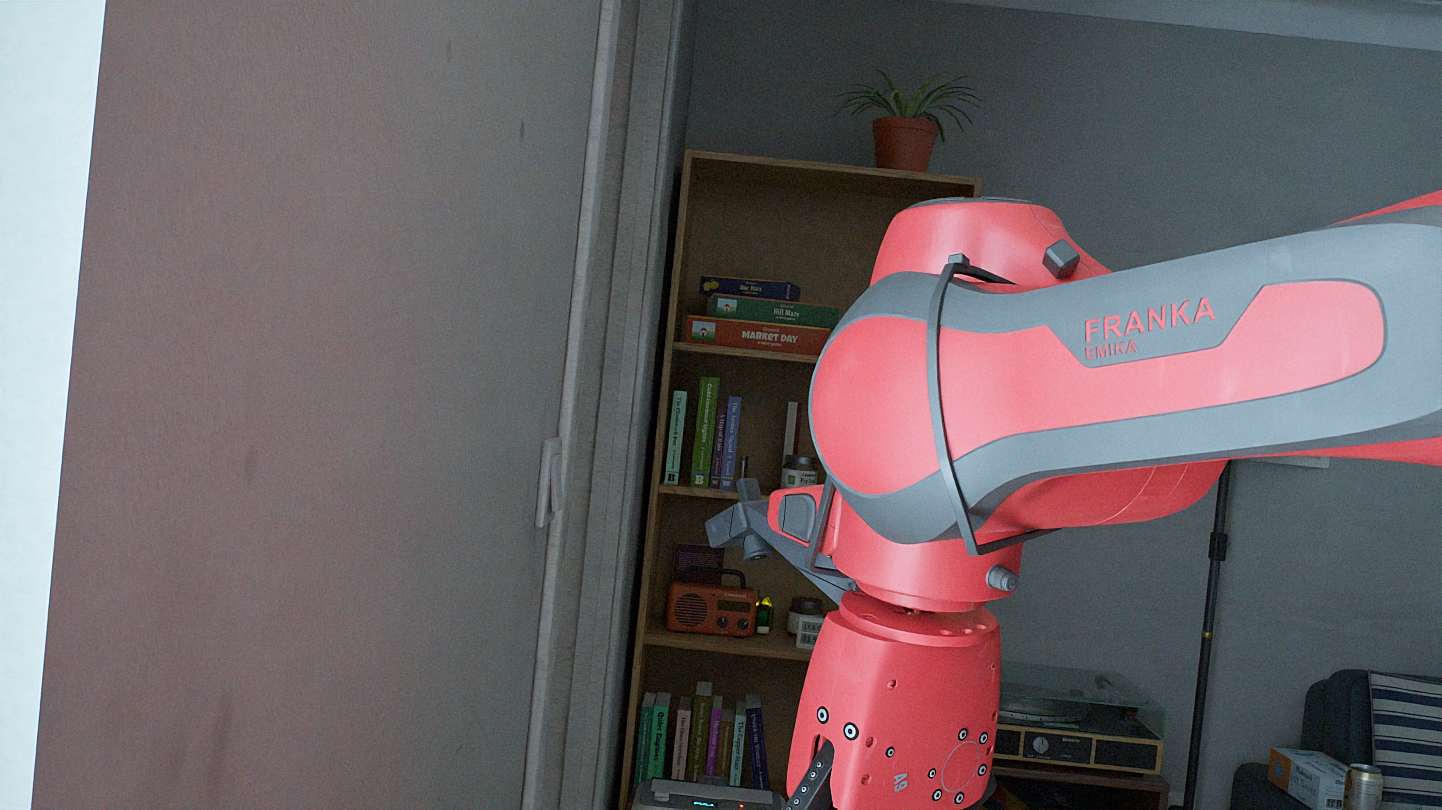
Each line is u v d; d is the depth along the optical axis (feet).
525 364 3.784
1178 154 9.972
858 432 1.551
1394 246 1.144
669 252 9.573
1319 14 9.863
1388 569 9.976
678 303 9.265
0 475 1.227
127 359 1.336
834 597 2.197
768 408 9.985
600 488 7.592
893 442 1.517
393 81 2.179
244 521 1.706
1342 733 9.278
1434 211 1.145
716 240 9.978
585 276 4.585
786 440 9.525
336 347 2.021
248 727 1.797
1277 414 1.213
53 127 1.222
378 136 2.127
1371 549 9.977
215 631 1.644
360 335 2.141
